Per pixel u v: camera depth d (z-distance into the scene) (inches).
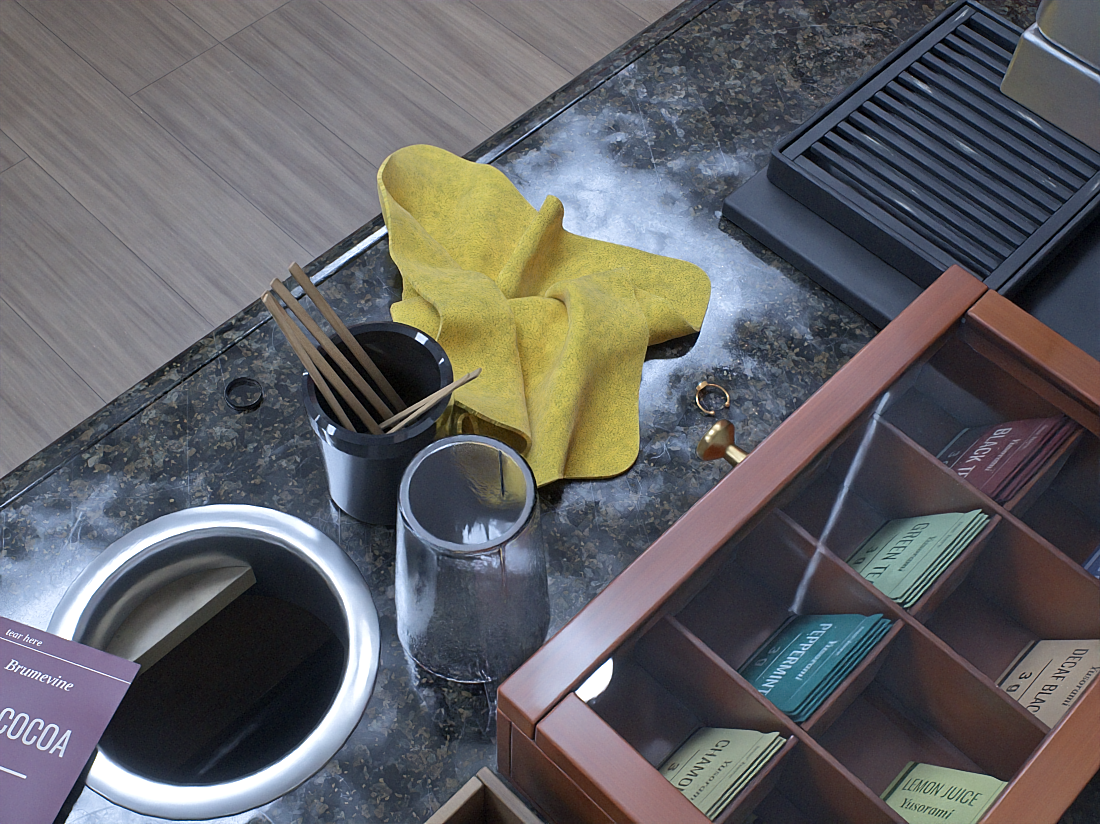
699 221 32.23
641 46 35.78
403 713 25.42
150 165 80.64
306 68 85.48
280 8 88.41
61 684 25.25
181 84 84.38
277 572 28.41
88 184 79.69
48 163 80.48
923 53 33.57
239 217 78.67
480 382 28.47
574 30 88.12
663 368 29.89
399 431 24.82
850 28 36.07
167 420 28.76
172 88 84.16
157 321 74.45
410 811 24.43
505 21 88.39
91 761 24.64
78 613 26.19
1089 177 31.47
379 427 26.61
